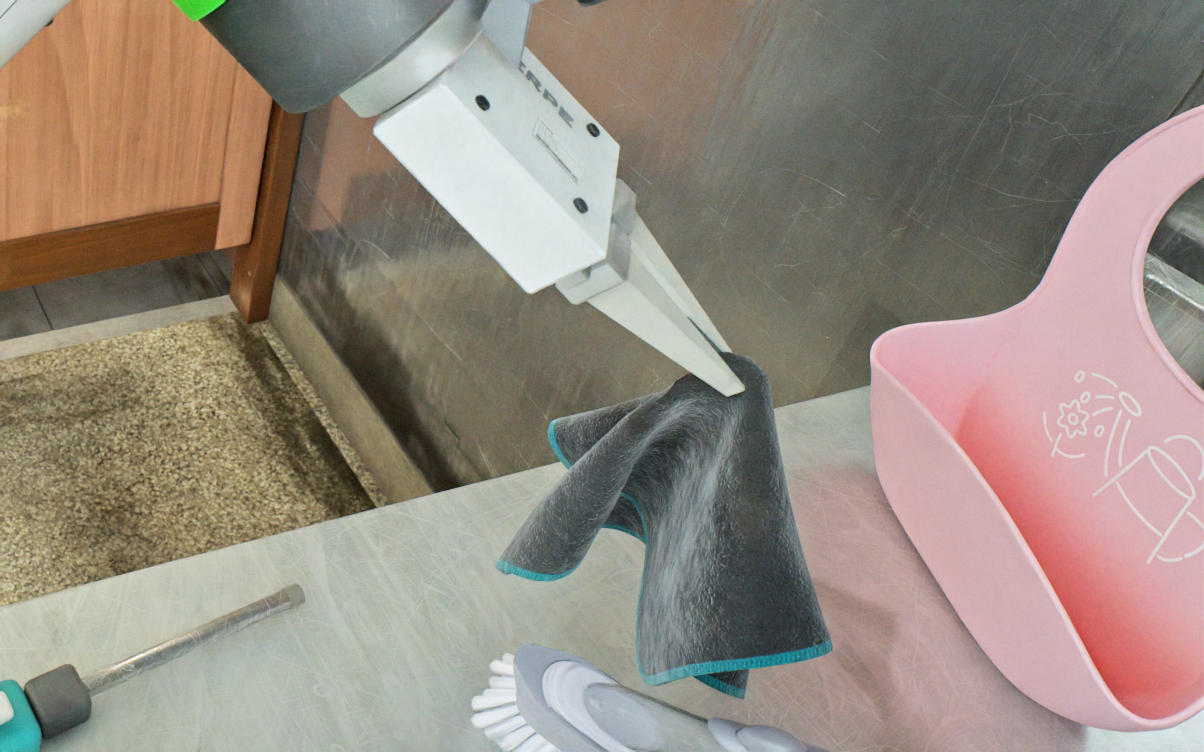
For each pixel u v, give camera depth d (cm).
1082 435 60.6
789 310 97.3
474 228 43.0
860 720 57.9
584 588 63.2
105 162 168.0
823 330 94.7
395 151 42.7
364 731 56.6
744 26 96.8
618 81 110.9
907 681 59.6
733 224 101.1
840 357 93.7
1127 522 57.9
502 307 133.7
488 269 135.0
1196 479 54.6
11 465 169.6
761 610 44.4
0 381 182.6
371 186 156.5
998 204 80.4
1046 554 62.4
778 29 93.9
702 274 105.3
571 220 41.4
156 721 56.7
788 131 94.6
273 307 191.7
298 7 40.1
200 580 62.9
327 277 172.8
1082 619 60.1
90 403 179.4
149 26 156.5
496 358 136.4
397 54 41.6
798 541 45.3
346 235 165.2
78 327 192.3
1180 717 51.0
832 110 90.7
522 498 67.7
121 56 157.9
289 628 60.8
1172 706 53.8
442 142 41.7
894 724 57.8
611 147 46.6
